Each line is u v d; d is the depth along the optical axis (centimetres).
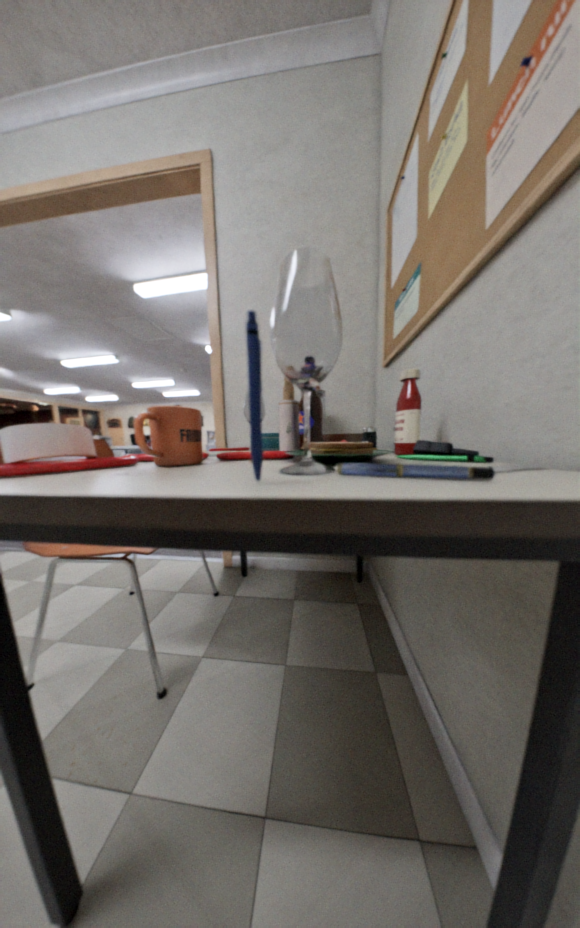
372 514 13.5
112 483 20.0
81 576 121.3
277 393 114.9
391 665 70.7
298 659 73.5
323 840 38.7
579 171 23.8
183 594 106.3
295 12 84.1
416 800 43.1
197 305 277.7
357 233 101.5
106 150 107.7
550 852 19.6
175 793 44.6
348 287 104.9
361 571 111.9
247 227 106.0
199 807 42.7
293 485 17.8
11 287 234.3
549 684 19.4
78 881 32.2
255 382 16.7
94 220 166.7
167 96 101.8
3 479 23.3
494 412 36.8
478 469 18.0
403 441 46.9
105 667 71.1
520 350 31.8
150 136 104.9
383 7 81.8
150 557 140.9
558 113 24.6
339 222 101.7
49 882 28.7
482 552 17.1
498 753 35.1
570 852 24.3
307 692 63.5
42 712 58.4
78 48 90.4
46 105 105.4
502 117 32.2
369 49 90.8
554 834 19.3
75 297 255.1
